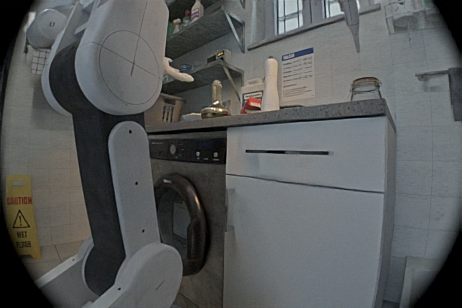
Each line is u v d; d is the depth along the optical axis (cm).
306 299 53.0
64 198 153.2
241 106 127.9
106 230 38.9
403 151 88.7
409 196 85.9
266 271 62.0
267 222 62.8
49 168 146.0
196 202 81.3
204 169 83.3
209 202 80.5
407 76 88.2
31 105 136.6
